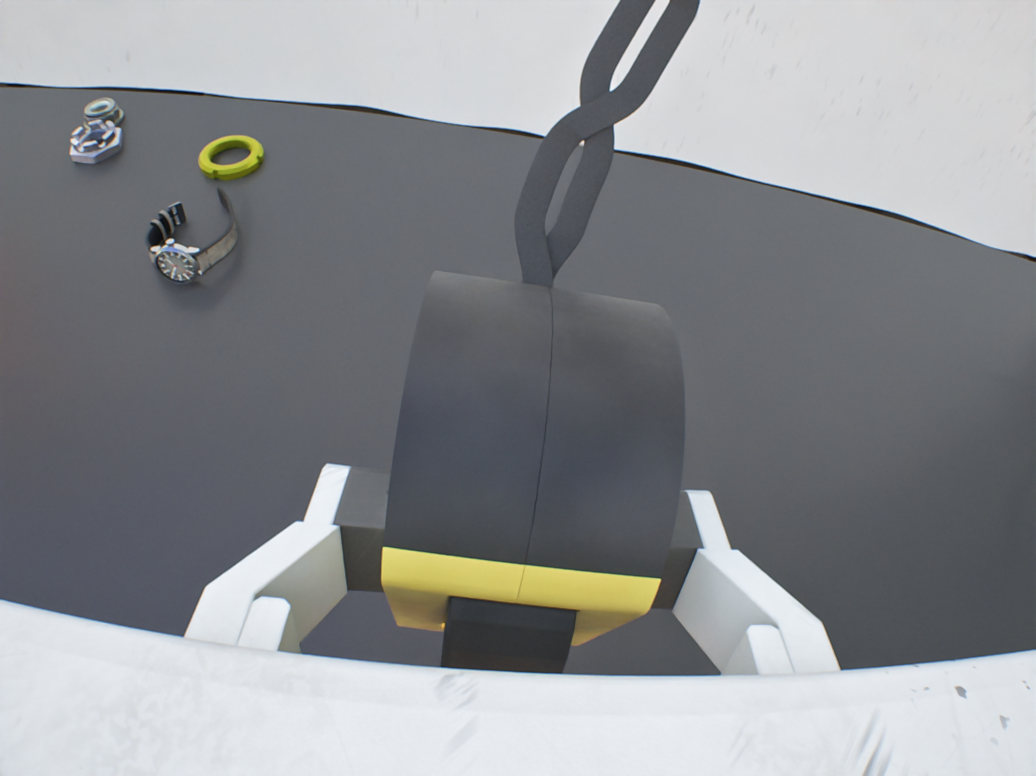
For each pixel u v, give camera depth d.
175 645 0.071
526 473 0.092
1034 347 0.489
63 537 0.304
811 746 0.067
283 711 0.066
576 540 0.093
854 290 0.495
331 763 0.062
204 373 0.378
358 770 0.061
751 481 0.376
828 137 0.523
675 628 0.318
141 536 0.312
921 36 0.431
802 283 0.491
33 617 0.070
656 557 0.094
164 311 0.403
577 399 0.095
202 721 0.063
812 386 0.427
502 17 0.484
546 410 0.094
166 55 0.537
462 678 0.073
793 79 0.485
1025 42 0.411
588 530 0.093
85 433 0.343
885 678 0.076
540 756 0.065
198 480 0.336
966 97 0.465
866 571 0.346
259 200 0.478
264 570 0.092
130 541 0.310
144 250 0.434
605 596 0.097
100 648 0.068
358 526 0.104
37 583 0.287
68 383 0.361
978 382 0.452
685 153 0.568
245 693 0.067
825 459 0.392
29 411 0.345
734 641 0.101
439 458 0.091
